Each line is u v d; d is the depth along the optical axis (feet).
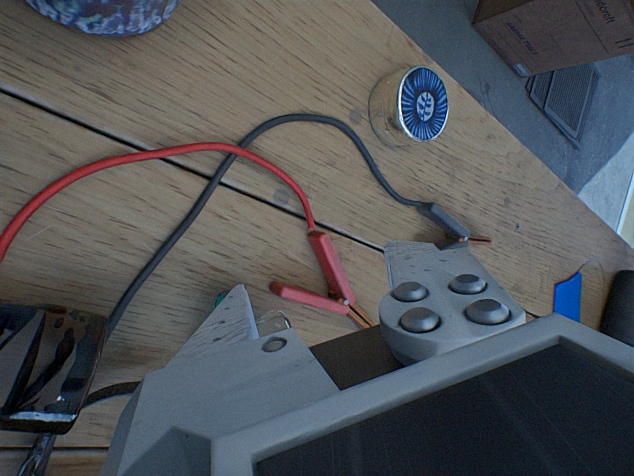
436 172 0.993
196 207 0.653
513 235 1.234
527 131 6.426
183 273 0.669
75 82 0.548
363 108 0.837
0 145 0.513
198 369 0.202
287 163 0.752
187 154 0.646
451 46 5.155
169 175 0.635
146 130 0.607
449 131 1.001
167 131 0.624
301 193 0.748
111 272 0.606
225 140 0.678
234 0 0.656
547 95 6.487
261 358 0.201
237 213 0.710
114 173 0.591
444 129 0.989
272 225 0.753
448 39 5.107
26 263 0.545
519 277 1.288
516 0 4.781
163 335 0.664
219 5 0.643
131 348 0.638
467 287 0.203
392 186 0.914
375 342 0.217
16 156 0.524
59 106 0.542
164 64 0.609
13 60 0.508
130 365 0.640
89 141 0.568
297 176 0.768
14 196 0.528
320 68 0.765
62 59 0.537
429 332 0.174
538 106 6.442
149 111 0.606
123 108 0.585
